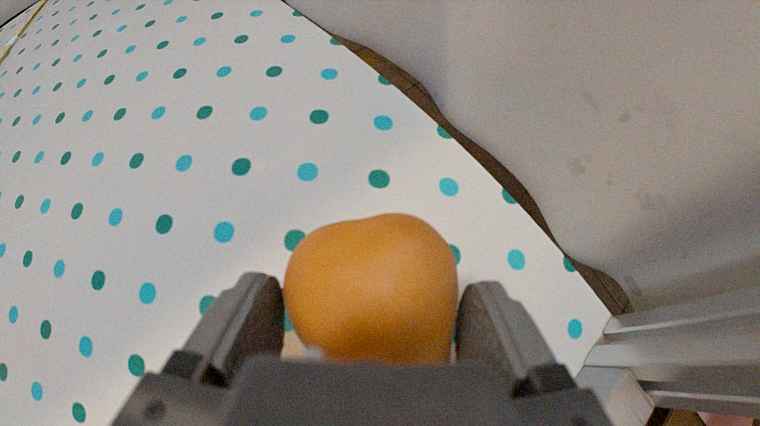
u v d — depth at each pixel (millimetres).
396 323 85
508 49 125
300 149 177
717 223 83
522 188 1019
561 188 154
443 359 99
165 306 136
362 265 88
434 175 178
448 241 164
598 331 150
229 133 178
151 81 192
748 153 56
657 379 94
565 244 164
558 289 159
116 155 166
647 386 106
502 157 183
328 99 194
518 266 162
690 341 83
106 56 203
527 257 164
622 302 886
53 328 119
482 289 95
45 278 129
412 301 87
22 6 247
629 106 96
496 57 134
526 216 174
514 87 140
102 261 139
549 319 152
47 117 174
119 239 146
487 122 171
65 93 185
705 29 55
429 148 185
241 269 148
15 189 147
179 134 175
